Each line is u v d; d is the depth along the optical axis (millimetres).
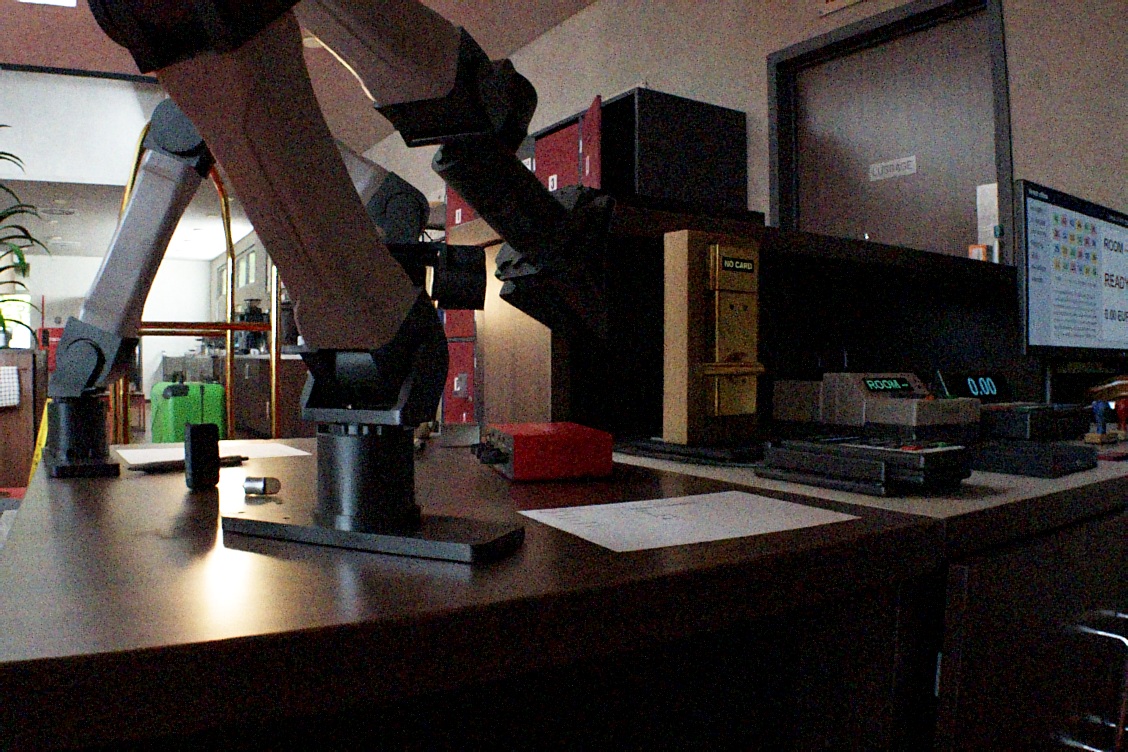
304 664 338
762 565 481
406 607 377
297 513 543
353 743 471
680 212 3089
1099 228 1592
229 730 432
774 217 3138
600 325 727
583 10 4274
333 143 451
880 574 543
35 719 279
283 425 7914
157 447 1009
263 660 328
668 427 1018
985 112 2460
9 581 381
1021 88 2260
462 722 510
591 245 719
